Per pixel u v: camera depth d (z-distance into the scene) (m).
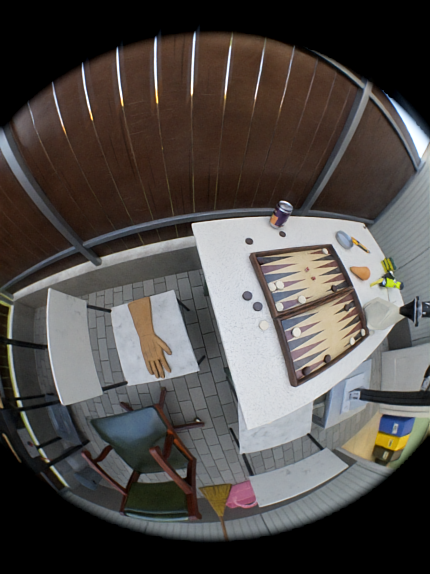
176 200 0.665
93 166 0.343
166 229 0.842
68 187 0.360
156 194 0.597
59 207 0.415
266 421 0.296
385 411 0.521
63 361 0.296
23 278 0.633
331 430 0.692
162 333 0.663
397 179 0.377
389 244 0.952
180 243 0.979
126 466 0.498
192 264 1.187
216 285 0.452
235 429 0.796
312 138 0.358
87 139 0.224
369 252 0.570
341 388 0.527
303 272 0.478
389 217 0.826
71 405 0.703
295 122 0.294
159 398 0.880
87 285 1.020
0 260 0.341
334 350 0.372
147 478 0.455
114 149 0.320
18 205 0.234
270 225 0.567
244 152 0.468
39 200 0.291
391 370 0.730
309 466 0.200
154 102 0.193
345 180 0.588
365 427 0.578
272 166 0.546
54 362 0.259
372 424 0.560
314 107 0.186
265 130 0.357
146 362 0.582
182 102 0.219
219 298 0.437
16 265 0.491
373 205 0.803
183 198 0.664
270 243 0.528
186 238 0.998
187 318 1.137
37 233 0.444
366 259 0.558
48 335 0.280
